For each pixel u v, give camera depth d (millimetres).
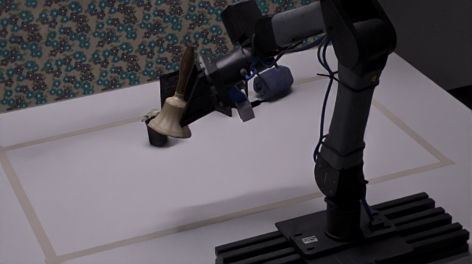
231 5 2167
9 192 2378
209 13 2802
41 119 2656
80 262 2153
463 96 3953
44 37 2656
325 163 2055
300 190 2358
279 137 2555
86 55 2715
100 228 2252
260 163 2457
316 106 2681
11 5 2595
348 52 1894
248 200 2329
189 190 2368
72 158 2495
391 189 2353
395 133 2559
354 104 1956
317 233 2111
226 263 2088
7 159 2497
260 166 2446
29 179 2421
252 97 2729
